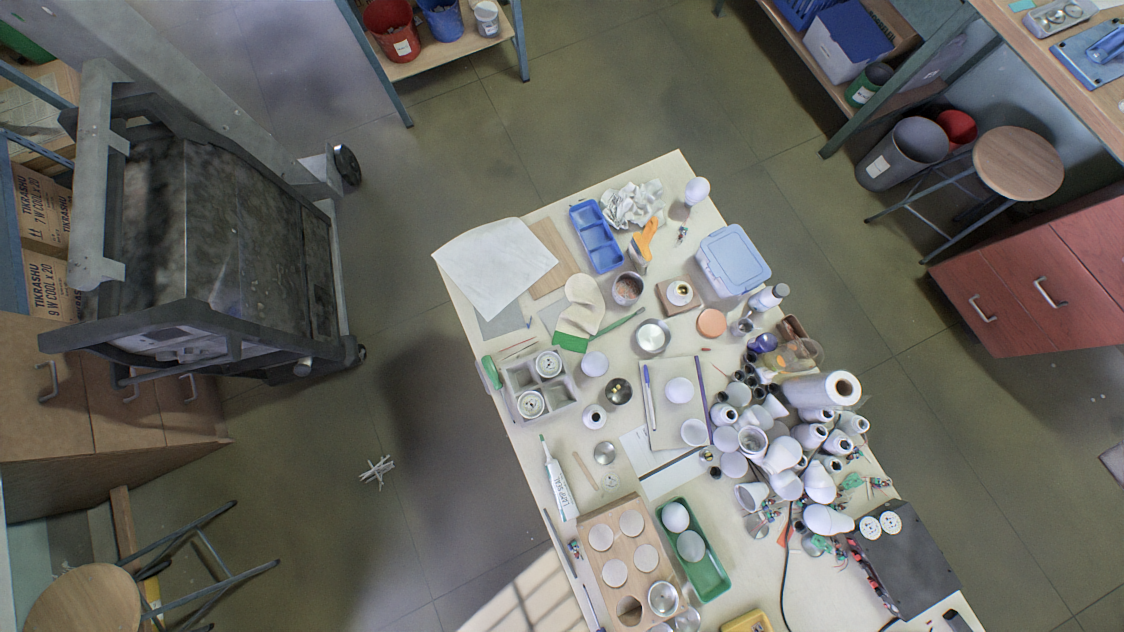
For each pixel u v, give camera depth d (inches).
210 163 44.96
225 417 65.26
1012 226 68.11
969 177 75.96
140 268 39.08
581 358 37.64
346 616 57.98
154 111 40.85
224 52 84.47
